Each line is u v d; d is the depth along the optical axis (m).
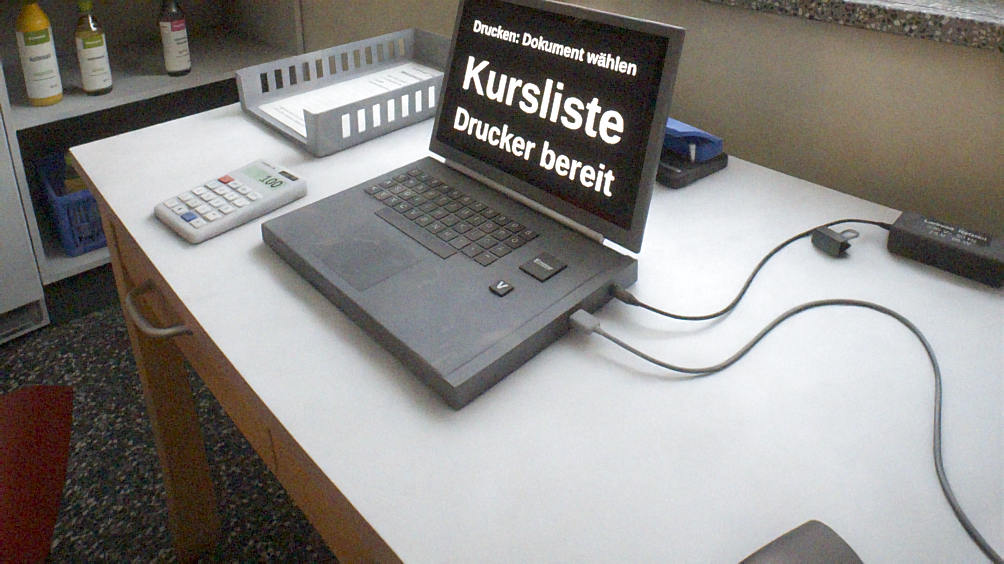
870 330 0.568
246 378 0.530
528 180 0.740
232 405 0.666
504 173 0.766
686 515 0.408
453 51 0.854
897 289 0.619
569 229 0.694
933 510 0.408
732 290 0.632
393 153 0.924
